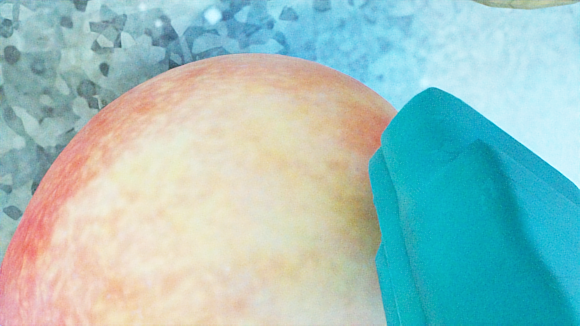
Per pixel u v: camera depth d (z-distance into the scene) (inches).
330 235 4.44
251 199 4.48
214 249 4.43
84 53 7.20
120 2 7.05
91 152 5.06
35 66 7.29
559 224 3.06
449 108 4.13
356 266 4.43
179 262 4.46
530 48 6.65
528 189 3.17
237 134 4.68
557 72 6.66
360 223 4.49
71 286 4.71
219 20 6.97
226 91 4.94
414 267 3.27
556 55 6.63
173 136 4.78
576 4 6.51
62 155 5.40
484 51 6.72
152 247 4.53
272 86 4.93
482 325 2.68
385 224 3.78
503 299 2.67
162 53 7.10
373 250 4.47
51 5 7.14
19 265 5.12
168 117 4.90
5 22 7.23
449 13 6.69
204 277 4.41
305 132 4.68
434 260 3.15
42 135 7.42
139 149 4.82
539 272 2.60
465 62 6.76
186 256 4.46
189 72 5.29
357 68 6.90
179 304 4.43
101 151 5.00
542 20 6.59
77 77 7.26
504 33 6.66
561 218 3.13
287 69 5.13
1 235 7.70
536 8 6.12
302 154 4.59
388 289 3.46
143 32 7.09
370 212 4.53
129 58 7.15
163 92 5.14
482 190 3.14
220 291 4.38
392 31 6.79
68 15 7.14
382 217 3.84
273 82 4.97
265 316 4.35
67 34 7.18
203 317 4.39
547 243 2.86
